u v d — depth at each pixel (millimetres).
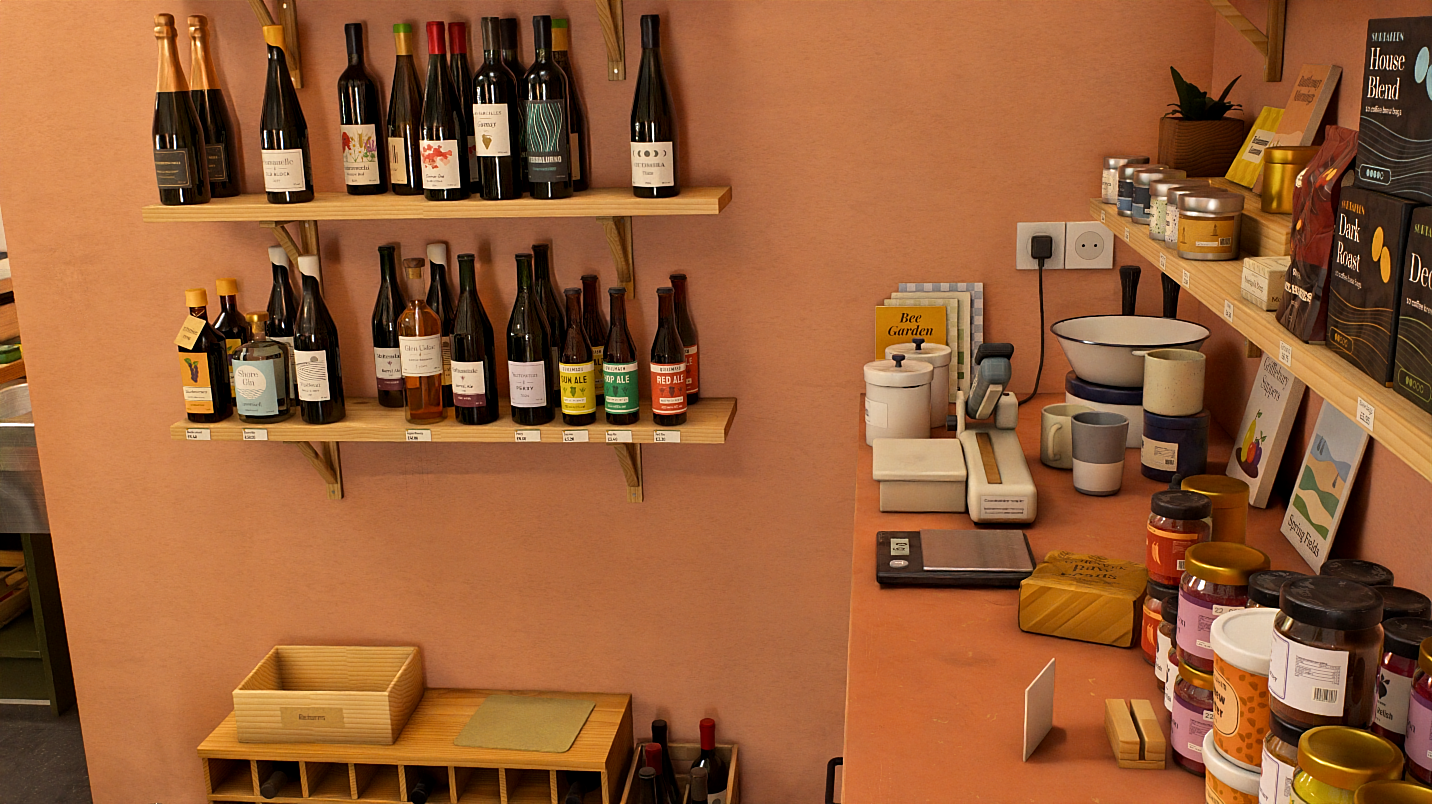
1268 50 1940
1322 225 1139
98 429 2751
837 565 2650
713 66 2441
